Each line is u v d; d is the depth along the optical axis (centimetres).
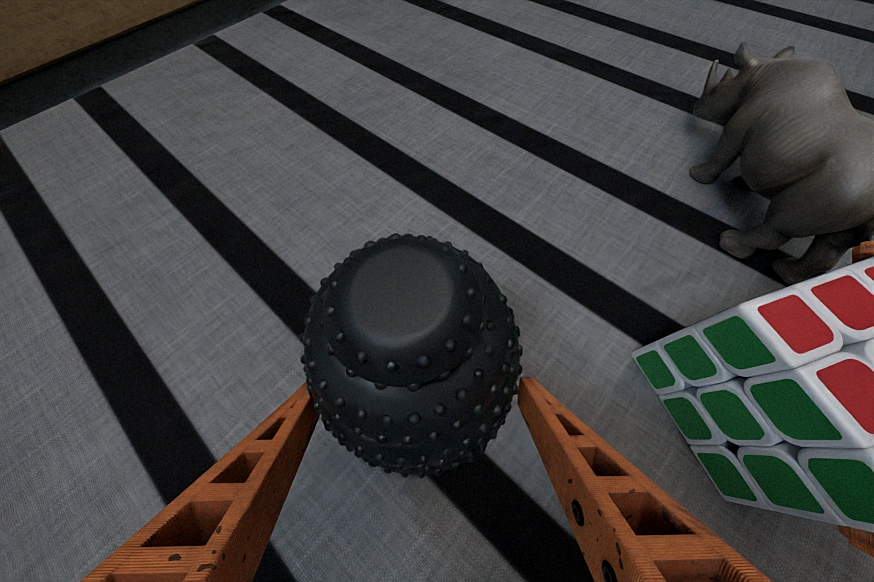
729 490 10.7
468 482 11.6
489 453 12.1
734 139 15.5
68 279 16.4
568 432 7.6
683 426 11.8
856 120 12.1
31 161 20.8
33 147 21.5
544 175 18.8
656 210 17.3
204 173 19.8
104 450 12.5
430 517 11.2
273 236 17.3
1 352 14.6
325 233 17.3
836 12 26.6
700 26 26.2
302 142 20.9
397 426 5.6
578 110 21.6
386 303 5.2
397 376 5.0
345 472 11.9
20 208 18.8
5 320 15.4
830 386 7.5
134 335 14.8
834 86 12.9
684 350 10.8
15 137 22.0
